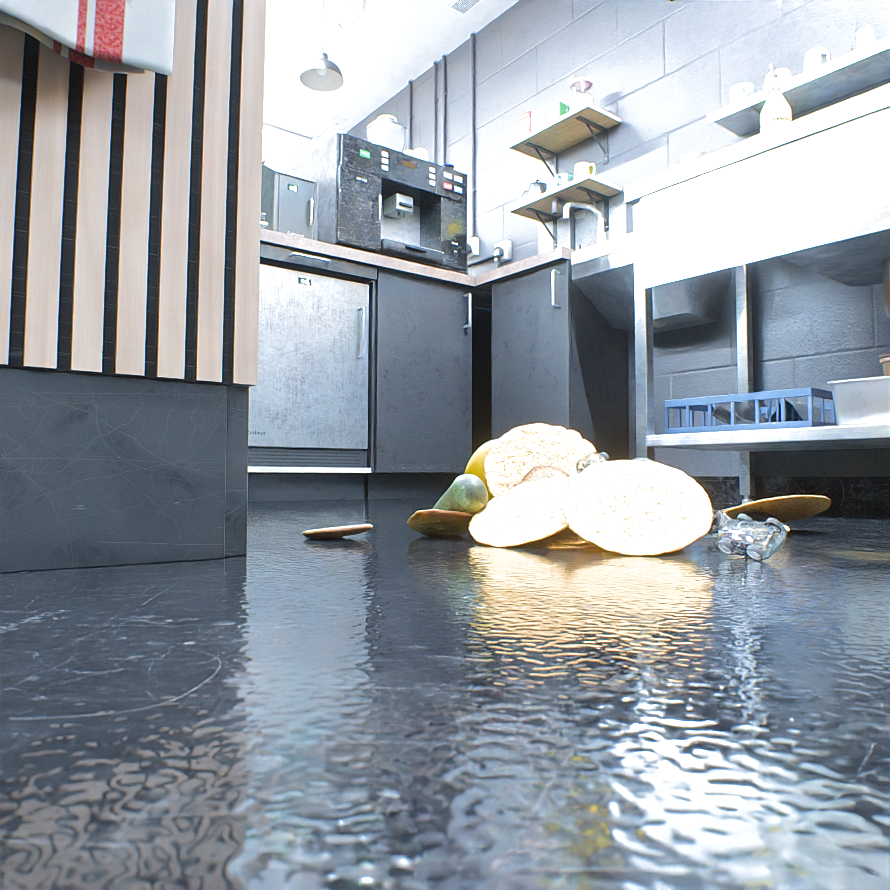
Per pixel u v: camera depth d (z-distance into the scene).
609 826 0.178
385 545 0.904
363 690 0.293
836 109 1.486
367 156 2.587
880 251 1.598
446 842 0.170
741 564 0.712
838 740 0.234
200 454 0.741
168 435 0.721
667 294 2.241
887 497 1.938
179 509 0.725
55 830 0.172
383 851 0.166
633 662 0.337
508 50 3.271
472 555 0.794
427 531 1.033
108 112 0.684
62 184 0.656
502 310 2.750
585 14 2.891
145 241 0.703
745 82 2.178
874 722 0.251
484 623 0.428
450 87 3.624
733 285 2.335
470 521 0.984
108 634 0.390
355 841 0.170
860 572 0.648
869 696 0.281
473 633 0.400
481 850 0.166
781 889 0.149
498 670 0.324
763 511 1.102
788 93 2.052
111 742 0.232
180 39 0.729
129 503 0.695
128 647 0.361
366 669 0.325
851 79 1.968
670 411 2.519
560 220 2.968
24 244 0.646
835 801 0.190
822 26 2.110
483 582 0.593
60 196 0.655
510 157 3.239
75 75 0.676
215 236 0.748
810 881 0.151
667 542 0.800
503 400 2.731
